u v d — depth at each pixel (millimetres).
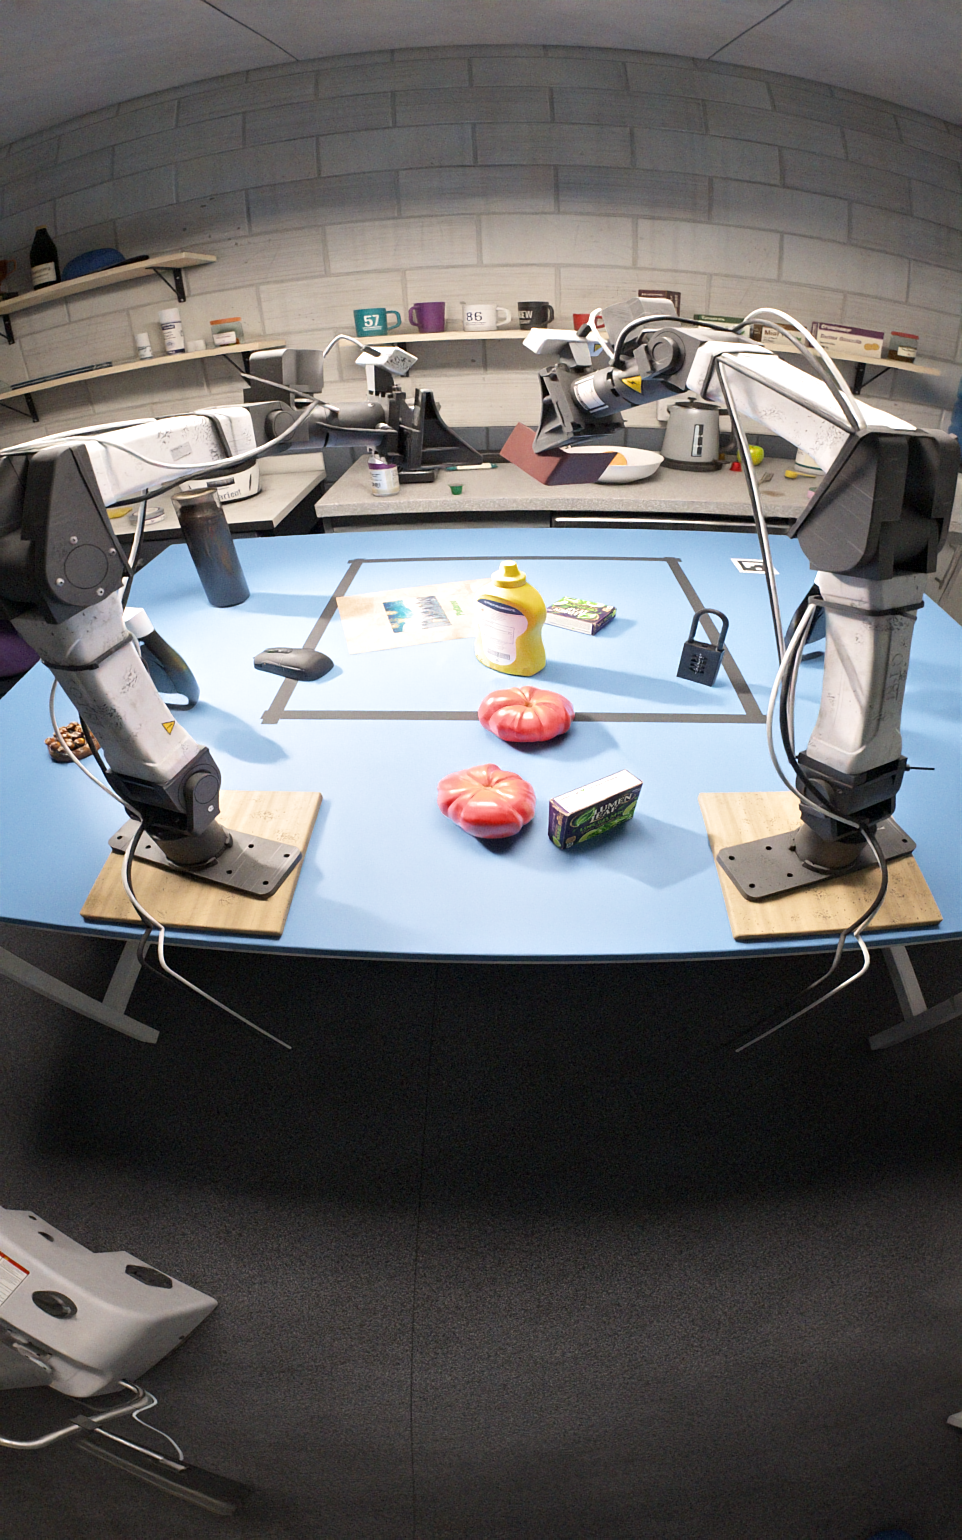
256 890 557
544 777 702
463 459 615
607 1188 909
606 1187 911
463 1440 298
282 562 1224
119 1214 808
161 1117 1015
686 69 607
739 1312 629
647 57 570
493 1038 1192
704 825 636
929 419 1591
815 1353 472
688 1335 594
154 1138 972
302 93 740
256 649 945
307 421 509
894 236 1084
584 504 1376
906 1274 620
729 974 1289
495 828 594
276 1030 1204
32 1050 1110
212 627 1011
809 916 524
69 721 812
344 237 1234
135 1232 777
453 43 536
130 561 478
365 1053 1165
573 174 1060
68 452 301
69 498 316
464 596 1060
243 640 969
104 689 417
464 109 853
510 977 1313
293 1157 965
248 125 841
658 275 1320
